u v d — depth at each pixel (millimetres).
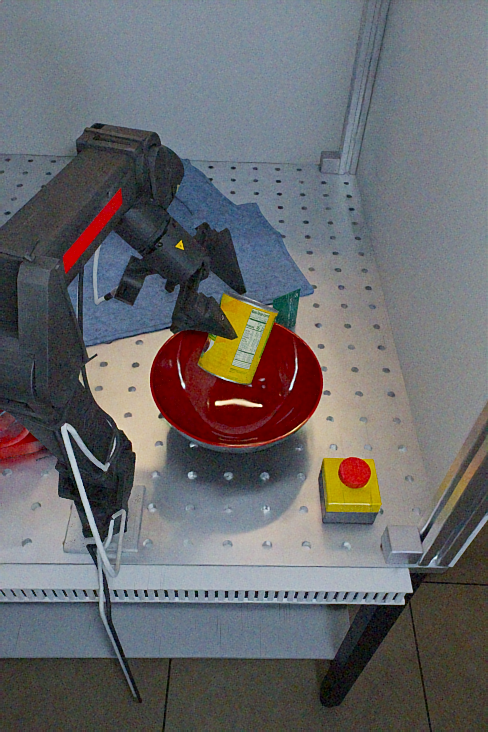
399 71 1019
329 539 768
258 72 1220
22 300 411
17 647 1216
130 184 559
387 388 939
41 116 1289
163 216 653
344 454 855
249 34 1167
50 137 1325
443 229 791
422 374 862
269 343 907
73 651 1214
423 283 866
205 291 1068
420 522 738
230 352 743
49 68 1214
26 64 1209
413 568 751
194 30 1161
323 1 1125
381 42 1142
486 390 651
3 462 826
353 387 938
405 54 987
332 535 772
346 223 1227
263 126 1306
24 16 1144
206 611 1275
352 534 774
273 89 1246
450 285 762
